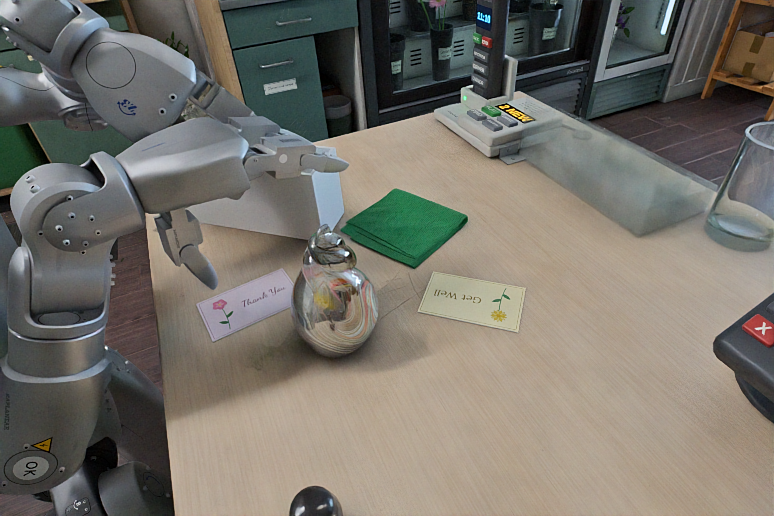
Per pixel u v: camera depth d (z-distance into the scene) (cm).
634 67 263.7
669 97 288.7
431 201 55.8
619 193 56.3
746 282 44.0
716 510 29.3
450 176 61.6
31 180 29.9
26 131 227.3
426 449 33.5
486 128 63.6
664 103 289.6
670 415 34.3
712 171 228.1
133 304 181.1
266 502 31.3
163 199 33.1
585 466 31.9
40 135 221.2
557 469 31.8
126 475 55.9
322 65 248.1
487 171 62.0
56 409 33.5
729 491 30.1
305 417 36.0
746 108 277.6
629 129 266.3
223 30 170.0
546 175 60.4
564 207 54.8
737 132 256.1
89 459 56.7
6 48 198.5
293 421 35.8
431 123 74.1
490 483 31.4
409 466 32.6
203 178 33.1
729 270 45.3
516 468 32.1
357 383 38.0
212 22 182.0
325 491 24.5
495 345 40.1
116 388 70.6
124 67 39.1
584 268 46.8
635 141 255.3
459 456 32.9
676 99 292.5
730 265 45.8
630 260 47.2
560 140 67.3
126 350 163.7
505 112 67.0
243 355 40.9
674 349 38.7
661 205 54.0
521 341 40.3
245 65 180.1
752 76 268.1
